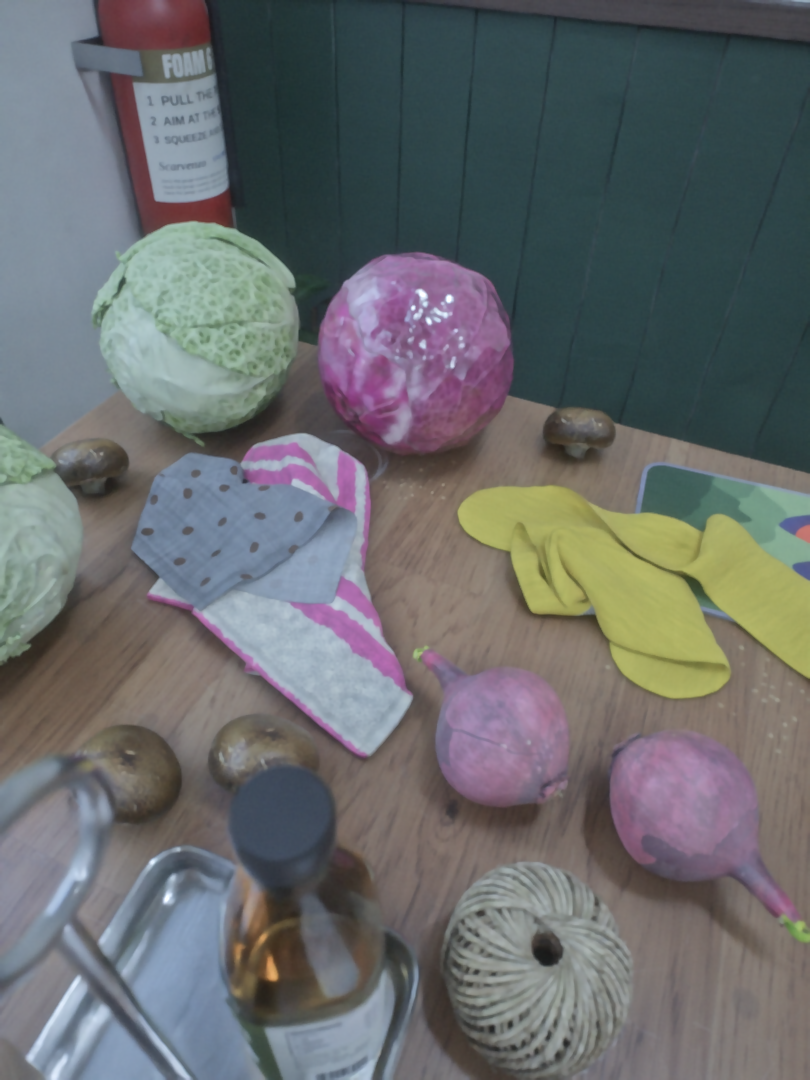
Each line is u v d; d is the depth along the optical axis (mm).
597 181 1159
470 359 541
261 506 538
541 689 382
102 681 461
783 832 401
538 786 370
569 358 1372
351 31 1169
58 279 1134
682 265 1185
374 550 551
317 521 517
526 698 373
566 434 609
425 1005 337
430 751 431
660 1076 320
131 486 598
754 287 1162
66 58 1033
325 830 191
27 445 446
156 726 439
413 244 1354
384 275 546
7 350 1087
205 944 350
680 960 353
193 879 370
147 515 557
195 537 541
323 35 1190
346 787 413
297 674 448
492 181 1224
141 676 464
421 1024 332
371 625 465
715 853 339
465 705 378
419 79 1173
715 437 1348
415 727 442
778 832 401
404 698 441
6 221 1022
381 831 396
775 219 1092
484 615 508
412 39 1141
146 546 538
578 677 472
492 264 1314
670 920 367
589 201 1182
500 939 300
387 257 568
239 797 197
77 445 560
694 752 354
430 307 531
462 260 1333
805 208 1068
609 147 1122
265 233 1468
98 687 457
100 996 187
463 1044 327
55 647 479
